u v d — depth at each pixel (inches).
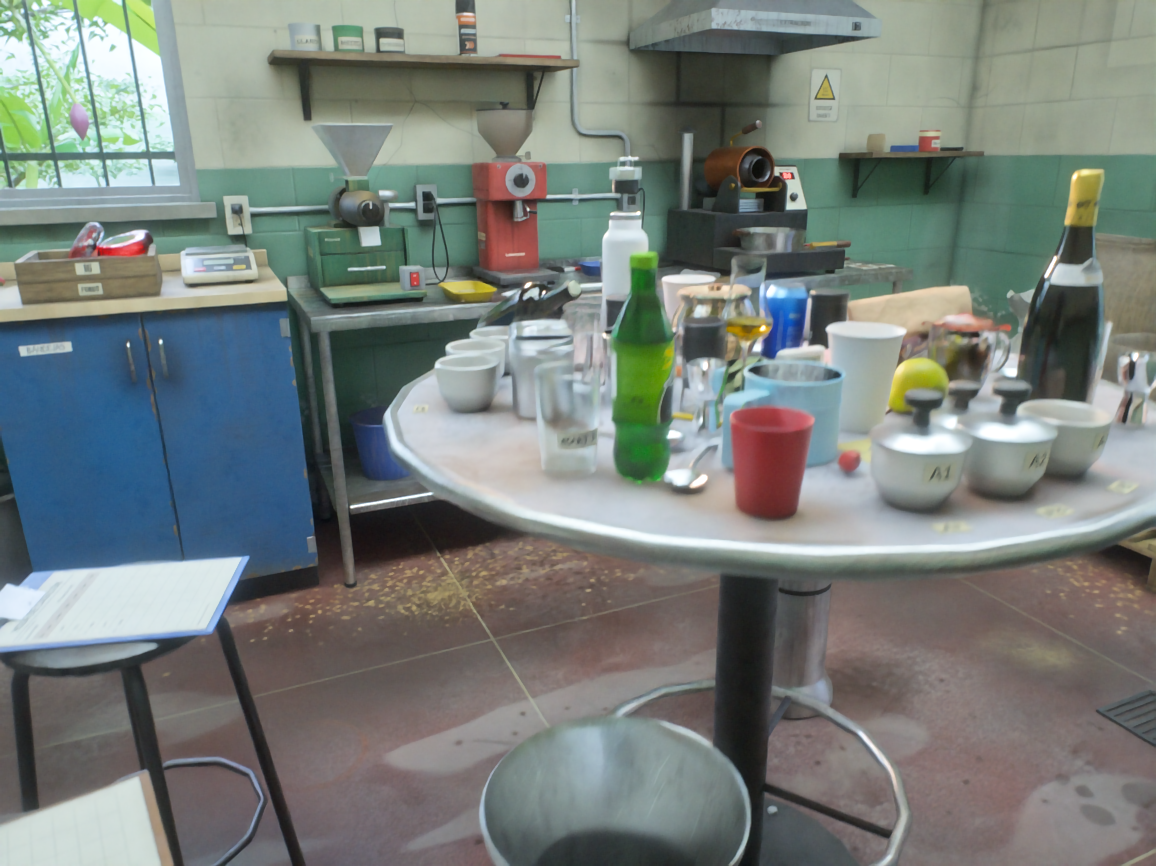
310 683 82.13
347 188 98.50
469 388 43.30
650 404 32.84
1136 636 88.06
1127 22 121.01
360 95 107.25
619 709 61.72
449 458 37.55
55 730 75.76
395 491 101.55
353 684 81.82
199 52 99.00
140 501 88.17
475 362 46.03
